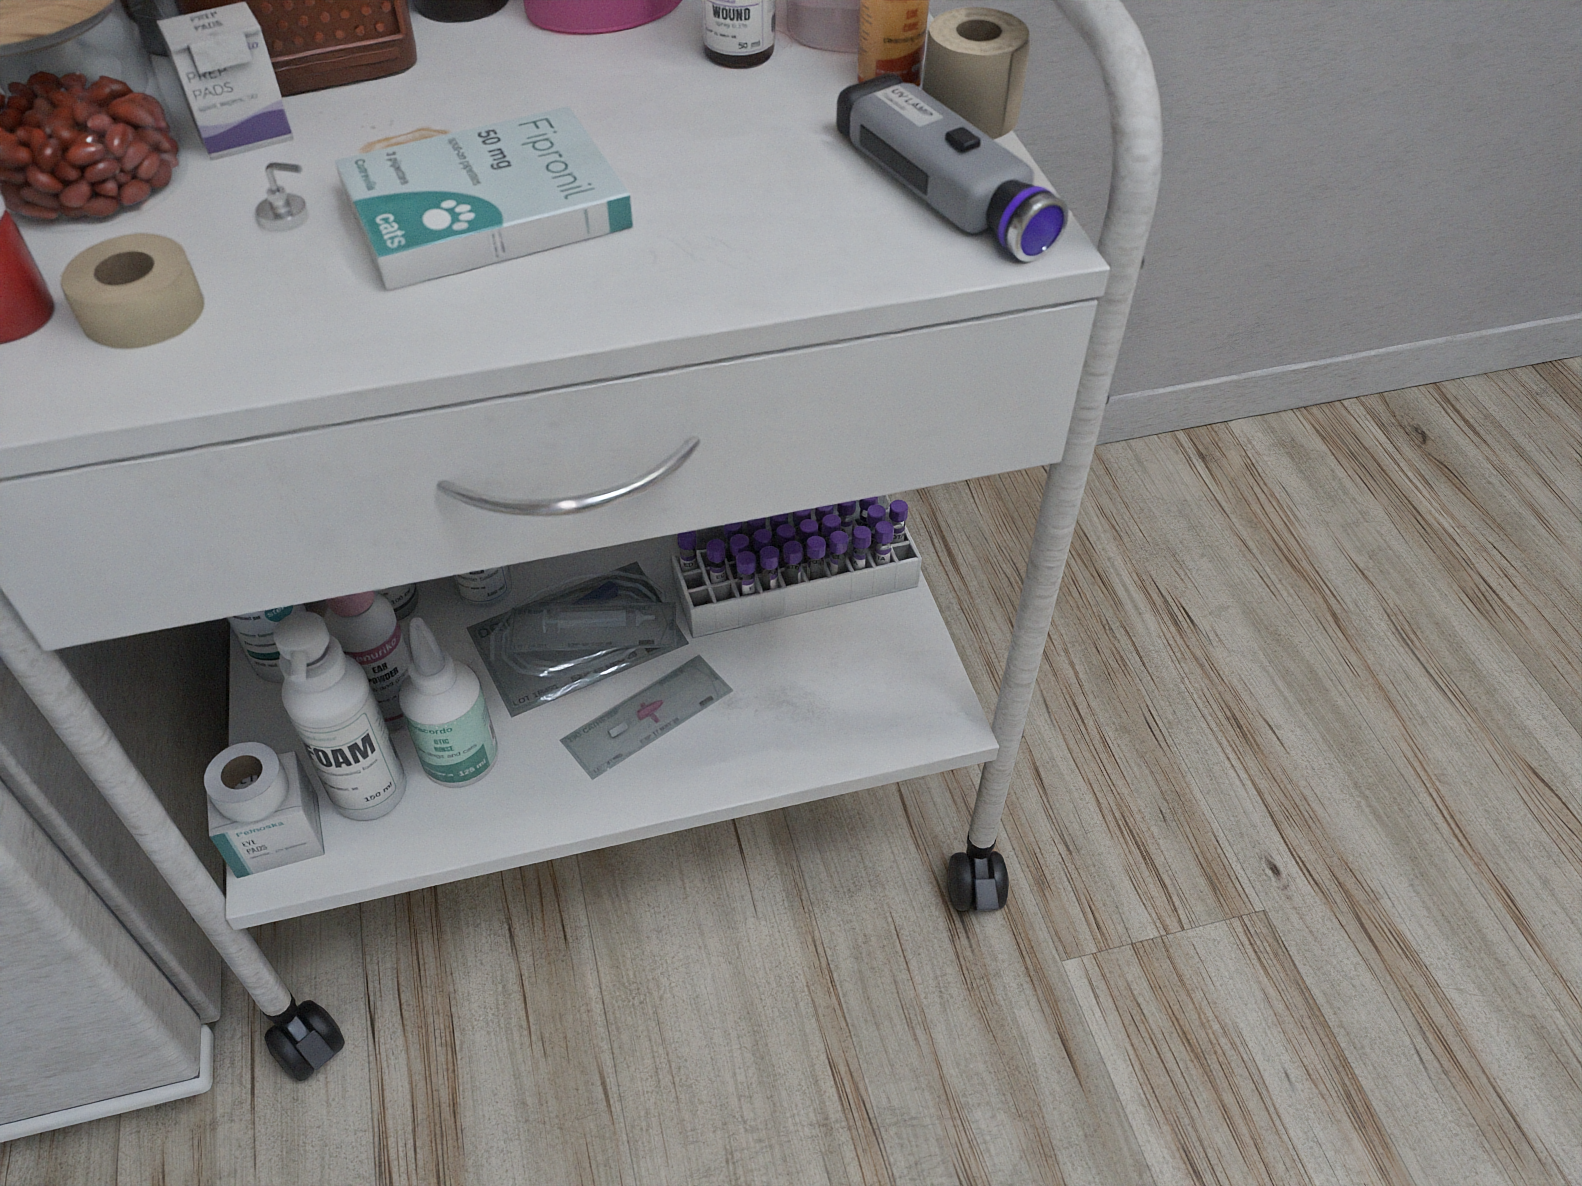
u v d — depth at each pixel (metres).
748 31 0.757
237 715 0.991
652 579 1.080
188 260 0.617
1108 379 0.715
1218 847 1.184
